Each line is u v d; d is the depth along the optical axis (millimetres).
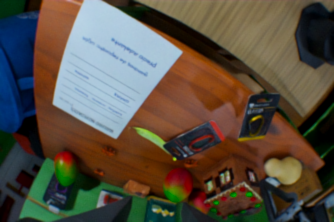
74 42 177
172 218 413
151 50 187
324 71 324
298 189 379
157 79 213
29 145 914
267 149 309
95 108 249
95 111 253
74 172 310
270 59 337
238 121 257
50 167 366
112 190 430
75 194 358
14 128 476
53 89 226
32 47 446
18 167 1275
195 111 246
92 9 150
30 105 513
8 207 839
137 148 312
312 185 330
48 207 291
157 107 244
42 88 224
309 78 352
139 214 414
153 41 179
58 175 282
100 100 238
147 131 273
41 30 159
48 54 185
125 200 77
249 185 270
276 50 318
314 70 331
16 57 357
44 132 303
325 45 209
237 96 225
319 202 790
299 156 338
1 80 310
